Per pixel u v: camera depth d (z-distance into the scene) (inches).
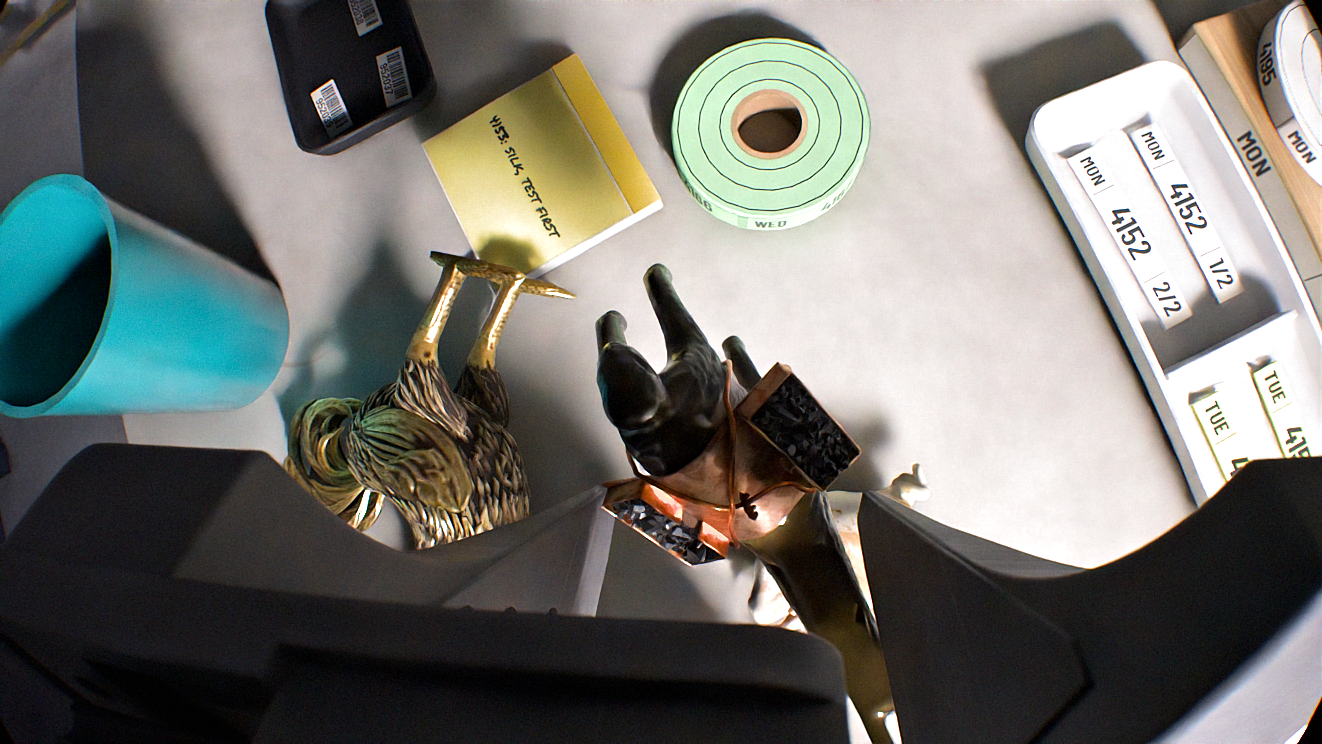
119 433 51.19
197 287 8.41
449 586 2.91
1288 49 7.93
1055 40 9.61
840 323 9.51
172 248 8.11
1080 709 2.21
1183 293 8.78
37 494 51.84
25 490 52.12
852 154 9.24
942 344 9.28
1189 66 9.19
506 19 10.91
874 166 9.74
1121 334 8.74
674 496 5.43
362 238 10.72
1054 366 9.03
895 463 9.16
